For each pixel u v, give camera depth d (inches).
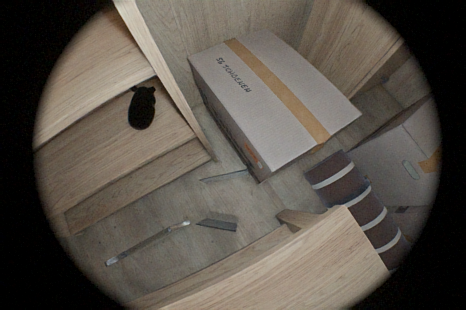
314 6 20.68
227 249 25.36
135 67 8.06
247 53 20.14
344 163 21.79
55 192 15.57
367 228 19.30
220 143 31.34
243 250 20.53
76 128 18.28
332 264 10.12
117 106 19.05
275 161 15.54
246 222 26.74
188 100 31.21
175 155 27.15
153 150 17.00
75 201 15.25
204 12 17.43
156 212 27.45
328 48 23.76
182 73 24.65
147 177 26.03
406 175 18.94
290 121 16.87
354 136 31.24
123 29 9.49
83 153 17.10
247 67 19.37
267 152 15.84
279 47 20.57
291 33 27.90
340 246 10.51
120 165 16.53
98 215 23.97
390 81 32.98
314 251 10.50
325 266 10.10
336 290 9.46
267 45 20.73
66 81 8.12
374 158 23.22
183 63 23.04
